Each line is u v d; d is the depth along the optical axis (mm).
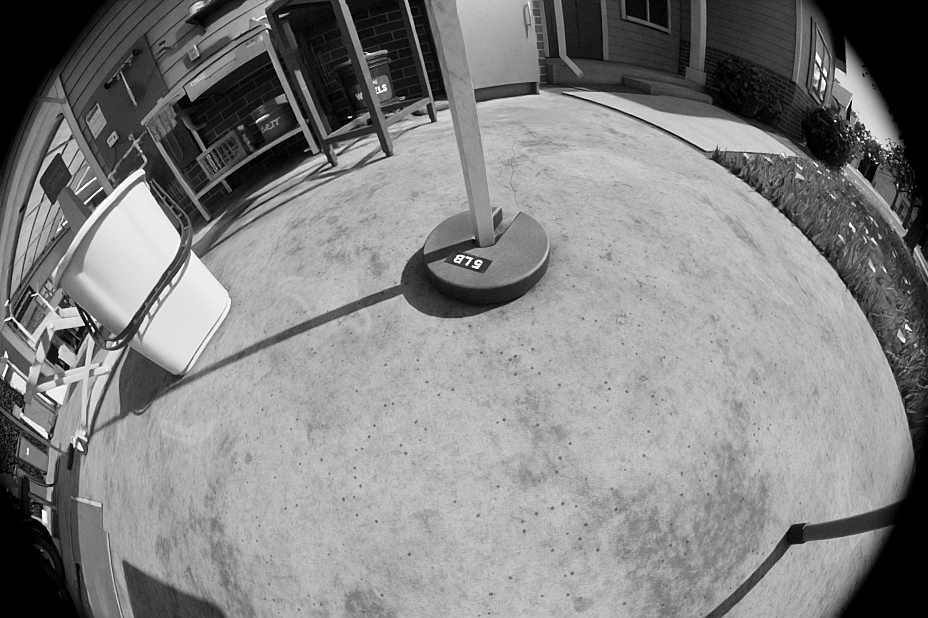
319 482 292
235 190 1461
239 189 1418
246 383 407
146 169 924
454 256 415
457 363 360
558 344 348
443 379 351
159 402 428
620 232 448
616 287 380
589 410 291
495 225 484
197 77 557
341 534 250
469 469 280
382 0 803
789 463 151
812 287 265
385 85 1102
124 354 656
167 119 592
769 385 225
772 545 101
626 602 150
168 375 476
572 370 324
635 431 262
